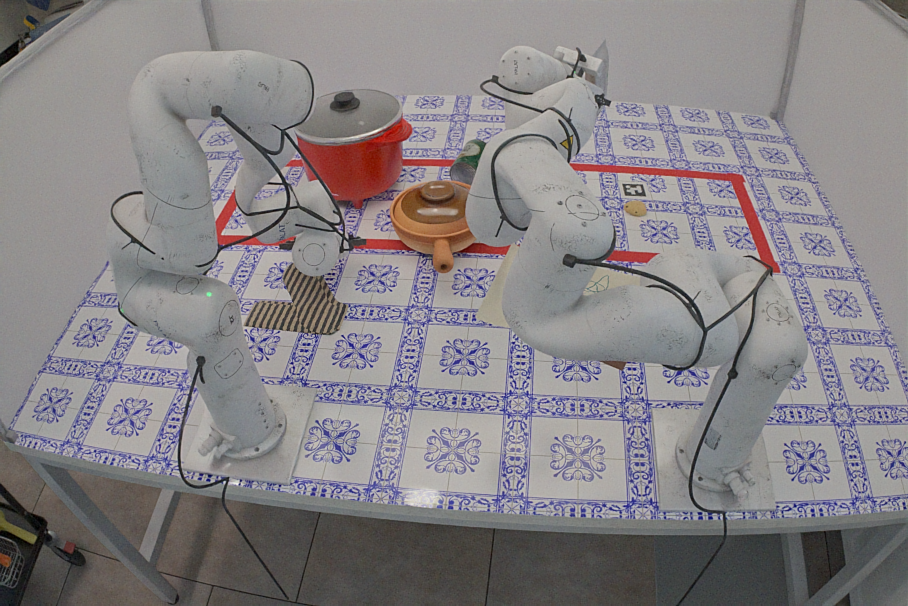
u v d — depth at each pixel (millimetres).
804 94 1523
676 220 1369
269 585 1656
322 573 1682
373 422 1032
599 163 1540
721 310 690
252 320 1205
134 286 806
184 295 789
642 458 956
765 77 1637
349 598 1628
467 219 769
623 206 1411
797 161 1545
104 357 1160
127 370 1133
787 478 904
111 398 1086
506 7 1621
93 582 1638
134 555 1407
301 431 1014
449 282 1258
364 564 1699
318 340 1166
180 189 701
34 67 1017
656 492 912
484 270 1278
